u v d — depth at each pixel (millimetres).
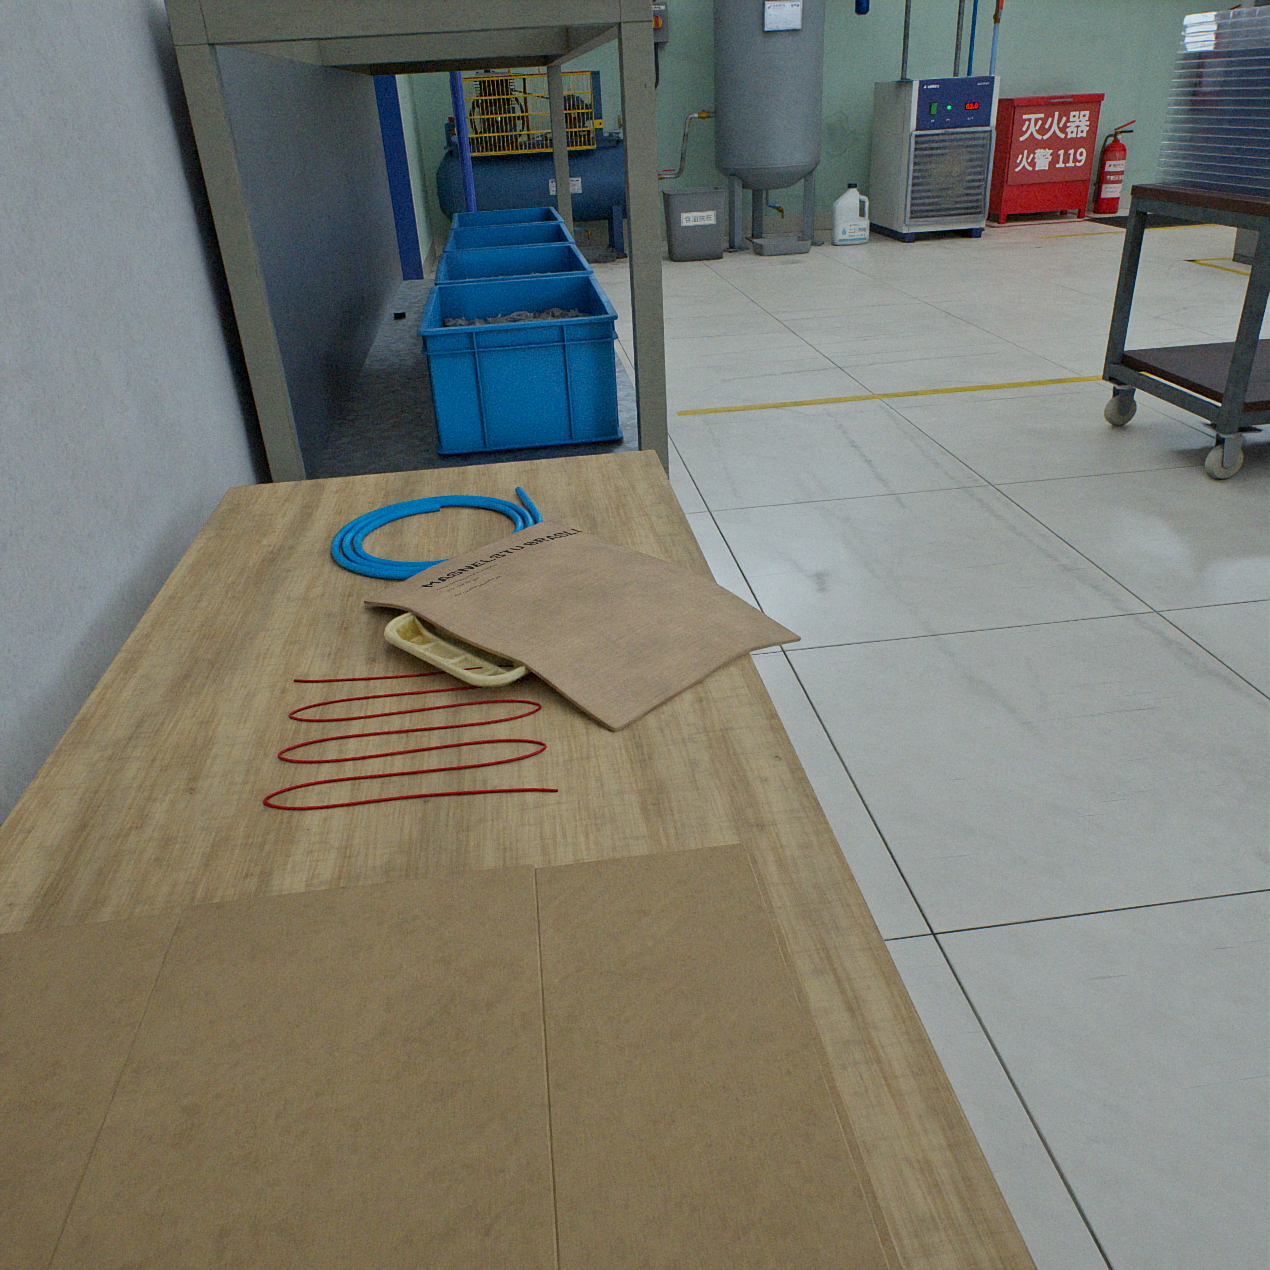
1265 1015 923
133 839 589
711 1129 353
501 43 2045
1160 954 993
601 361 1514
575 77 5400
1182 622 1575
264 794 621
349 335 1996
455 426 1532
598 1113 361
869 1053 434
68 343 907
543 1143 352
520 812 593
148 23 1213
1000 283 4149
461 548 946
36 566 808
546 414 1540
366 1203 336
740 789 601
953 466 2251
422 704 704
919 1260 357
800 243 5110
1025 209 5714
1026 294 3921
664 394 1467
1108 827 1161
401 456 1564
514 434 1548
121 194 1071
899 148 5180
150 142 1177
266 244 1382
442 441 1540
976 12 5406
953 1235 364
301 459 1466
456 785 619
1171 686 1416
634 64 1271
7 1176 351
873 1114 408
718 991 407
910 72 5587
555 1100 367
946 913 1055
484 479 1115
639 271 1385
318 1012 408
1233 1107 844
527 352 1495
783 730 654
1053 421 2500
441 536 975
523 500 1035
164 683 749
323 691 727
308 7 1203
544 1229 325
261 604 861
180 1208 337
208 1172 348
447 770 633
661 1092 367
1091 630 1567
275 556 952
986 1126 840
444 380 1499
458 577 843
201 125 1244
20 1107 376
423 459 1546
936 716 1380
